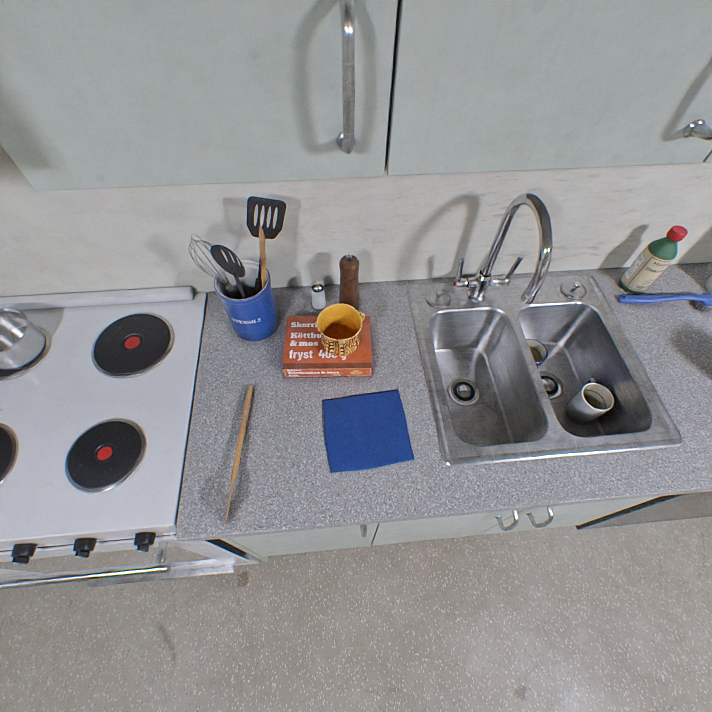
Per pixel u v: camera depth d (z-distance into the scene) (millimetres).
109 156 422
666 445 864
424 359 971
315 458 840
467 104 411
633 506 1217
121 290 1036
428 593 1497
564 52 379
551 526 1450
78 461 819
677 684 1365
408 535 1300
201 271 1019
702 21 368
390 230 963
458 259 969
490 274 1033
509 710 1322
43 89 365
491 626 1445
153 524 765
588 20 359
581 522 1431
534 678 1368
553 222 989
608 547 1591
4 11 318
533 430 946
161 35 340
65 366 947
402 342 1001
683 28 371
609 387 1032
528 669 1381
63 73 356
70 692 1329
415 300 1072
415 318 1037
